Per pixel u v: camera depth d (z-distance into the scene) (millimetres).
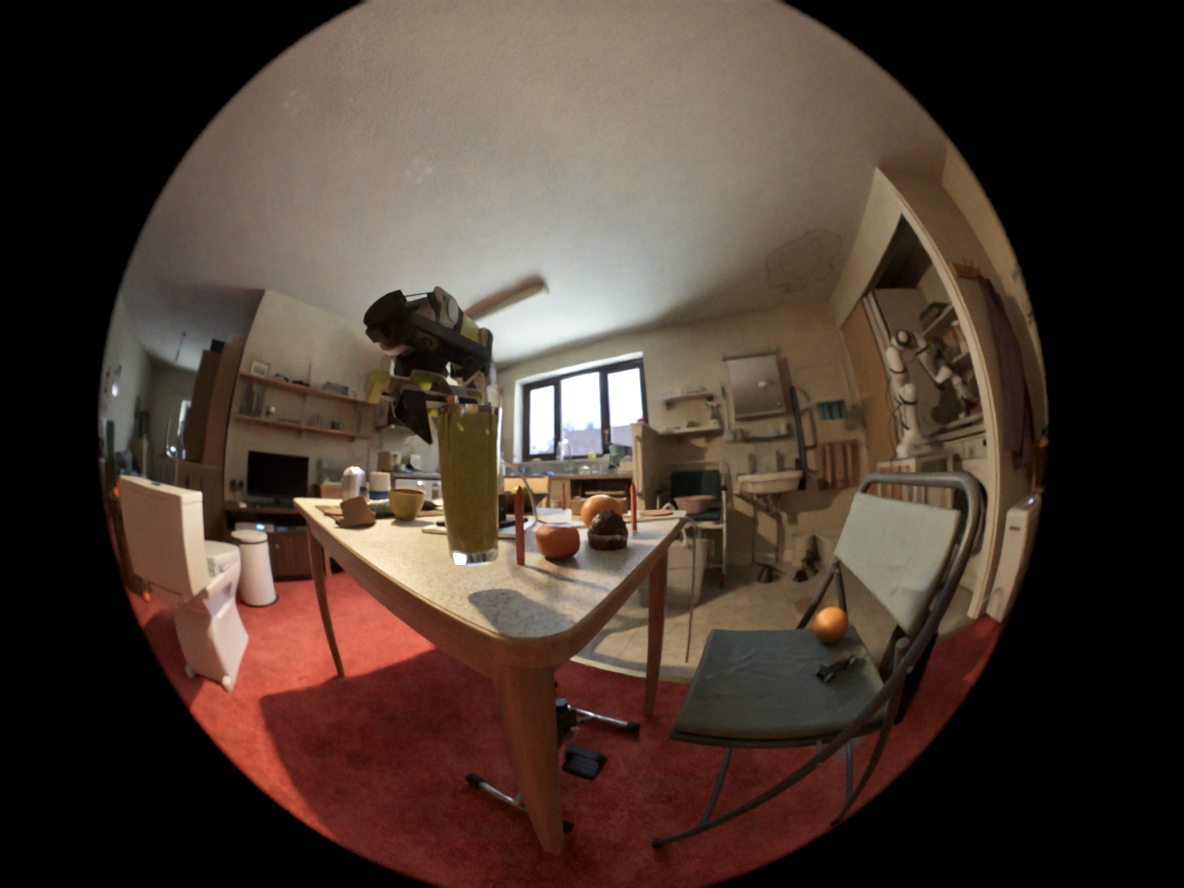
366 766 241
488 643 158
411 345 279
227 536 828
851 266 1279
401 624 1159
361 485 713
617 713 651
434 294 332
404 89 455
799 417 1865
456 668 878
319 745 219
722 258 1677
